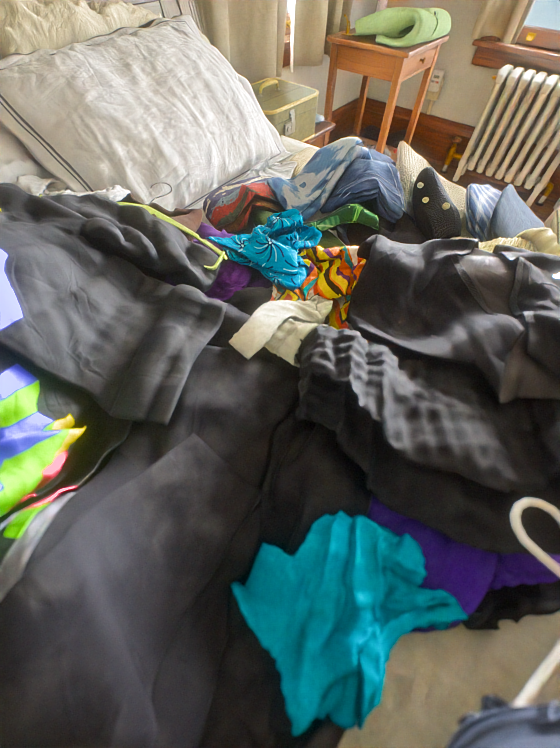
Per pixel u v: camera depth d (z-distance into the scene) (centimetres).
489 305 52.4
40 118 73.4
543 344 43.1
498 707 27.3
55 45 86.4
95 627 28.2
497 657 41.3
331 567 36.2
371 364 44.5
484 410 42.9
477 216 82.7
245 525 40.7
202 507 40.5
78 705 26.1
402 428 40.0
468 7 190.4
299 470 44.0
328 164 90.3
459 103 221.1
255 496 43.1
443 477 42.2
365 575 36.6
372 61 160.9
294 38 164.8
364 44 156.4
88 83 76.6
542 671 27.9
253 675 36.4
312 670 33.8
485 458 37.9
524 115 196.4
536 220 91.7
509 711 24.7
